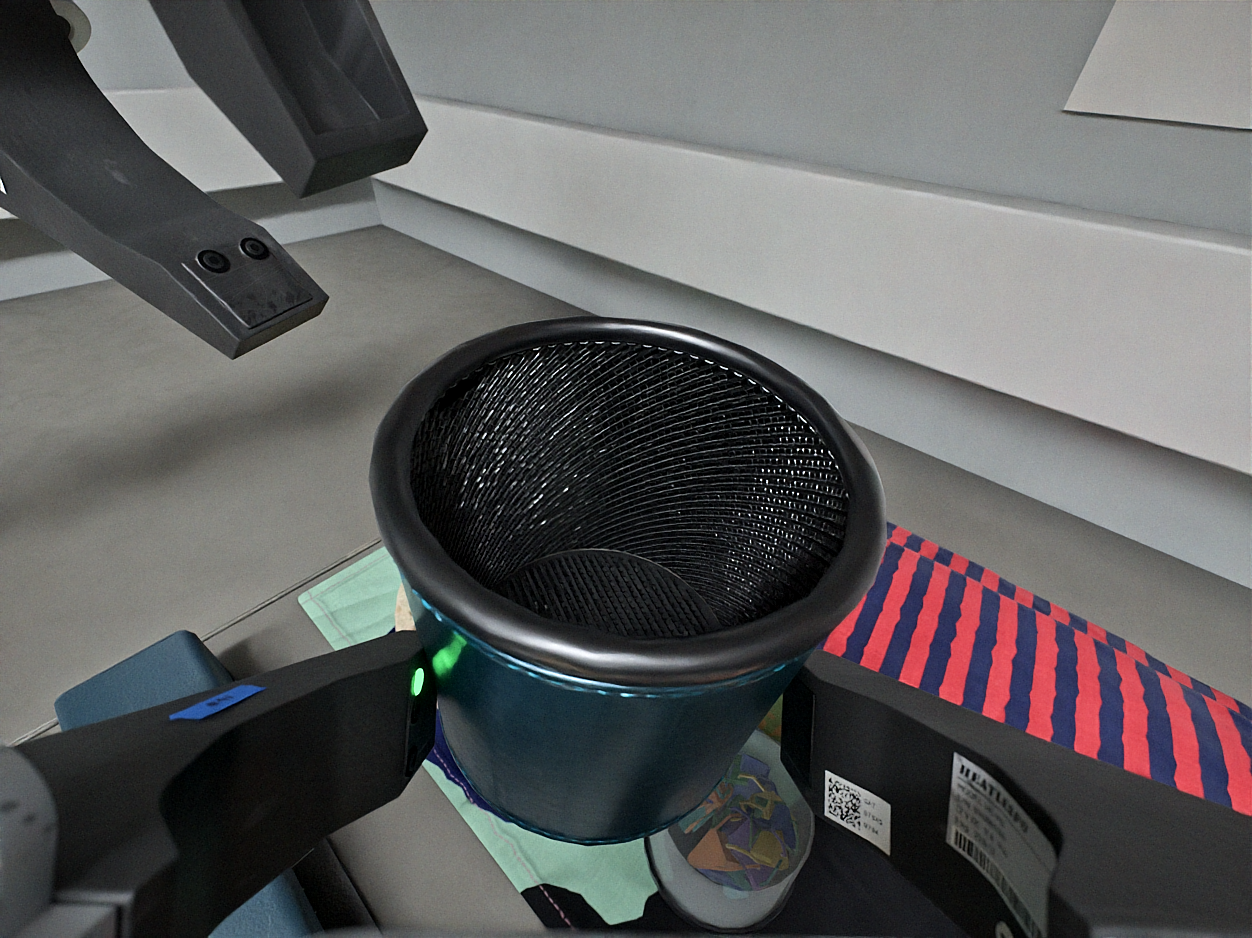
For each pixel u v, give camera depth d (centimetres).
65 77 11.7
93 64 56.7
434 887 20.5
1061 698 25.2
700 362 13.9
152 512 35.3
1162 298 27.0
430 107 58.2
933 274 33.3
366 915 19.6
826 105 36.1
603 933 19.6
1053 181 30.4
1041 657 26.8
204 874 6.7
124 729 6.9
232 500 36.3
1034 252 29.5
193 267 11.5
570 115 50.6
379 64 8.9
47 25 11.3
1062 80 28.4
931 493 38.6
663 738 9.0
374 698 9.5
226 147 64.5
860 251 35.5
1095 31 26.9
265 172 68.3
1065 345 30.5
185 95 60.1
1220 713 25.3
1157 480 33.5
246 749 7.3
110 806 5.3
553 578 18.9
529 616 7.4
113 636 28.3
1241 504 31.4
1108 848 5.6
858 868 21.3
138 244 11.4
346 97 9.2
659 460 16.6
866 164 36.1
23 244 58.7
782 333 46.2
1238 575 33.0
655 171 43.1
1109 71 26.9
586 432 15.9
